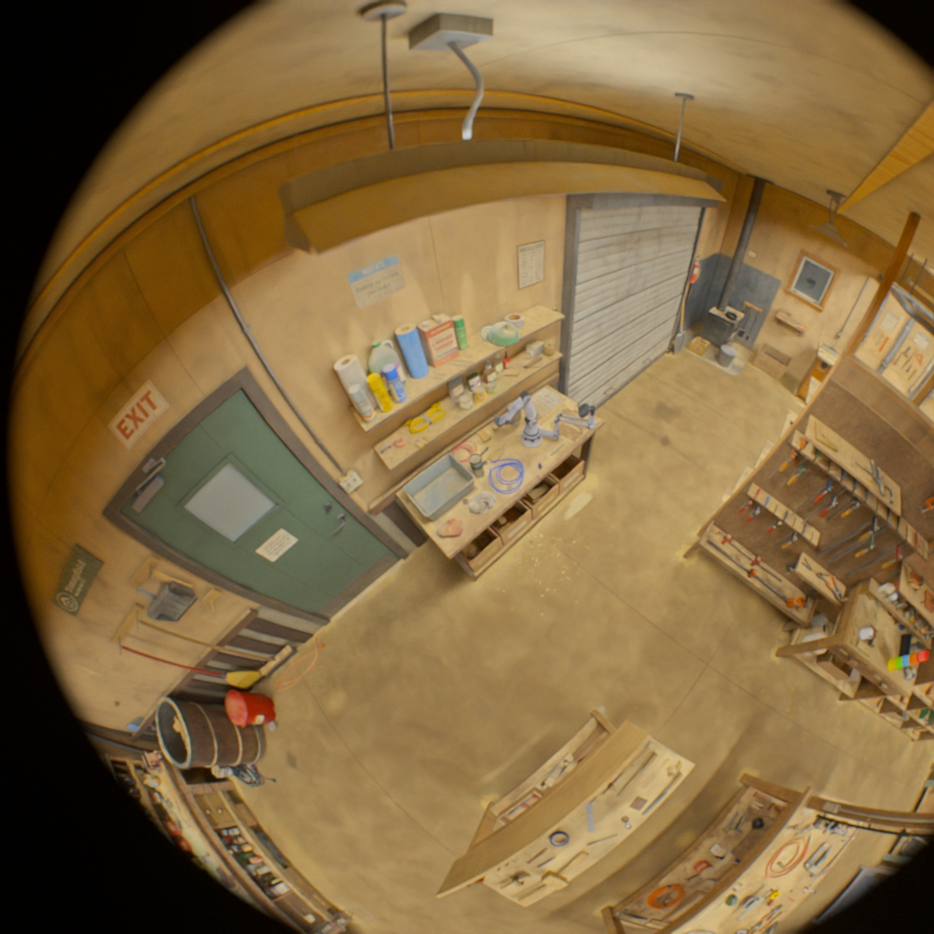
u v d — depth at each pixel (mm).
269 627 1506
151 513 631
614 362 3331
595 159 442
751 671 1907
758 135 646
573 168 405
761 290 3960
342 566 1936
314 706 1589
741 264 3926
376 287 1140
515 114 924
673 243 2787
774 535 1980
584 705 1849
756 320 4345
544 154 372
